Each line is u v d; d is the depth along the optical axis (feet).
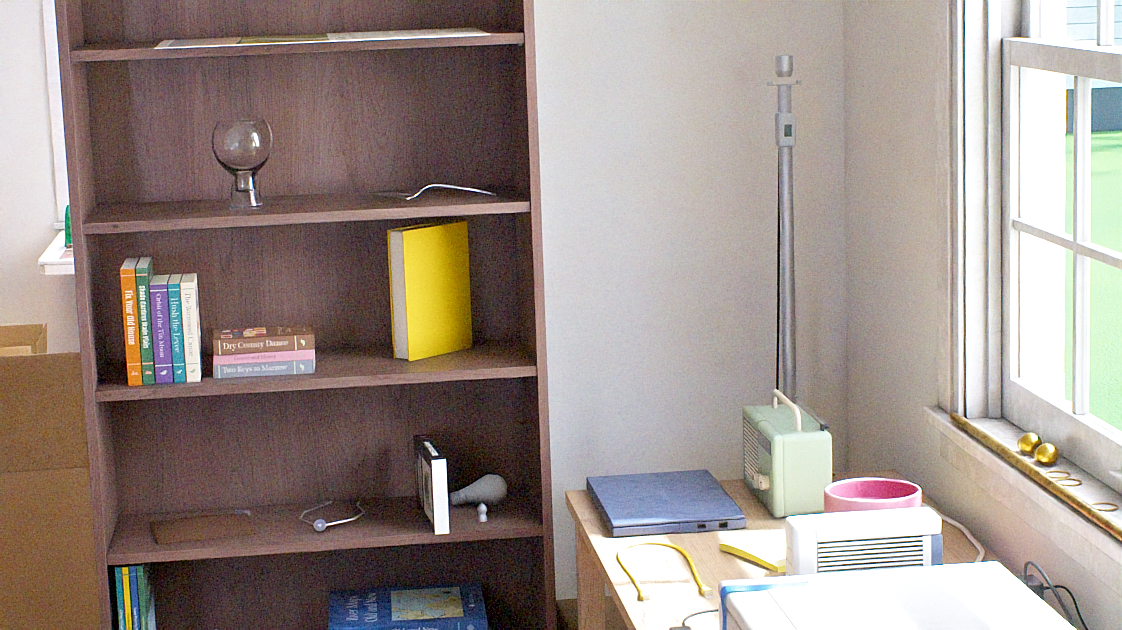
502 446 13.436
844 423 13.806
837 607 8.253
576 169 13.321
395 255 12.665
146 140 12.857
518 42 12.129
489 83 13.052
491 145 13.116
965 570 8.674
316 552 13.401
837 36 13.385
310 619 13.467
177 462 13.200
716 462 13.744
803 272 13.608
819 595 8.409
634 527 11.224
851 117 13.299
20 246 25.018
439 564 13.511
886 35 12.416
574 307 13.463
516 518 12.794
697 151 13.396
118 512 13.207
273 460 13.272
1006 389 11.195
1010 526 10.687
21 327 24.205
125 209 12.596
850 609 8.224
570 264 13.415
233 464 13.245
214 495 13.263
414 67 12.981
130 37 12.747
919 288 12.036
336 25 12.883
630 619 9.908
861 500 10.195
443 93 13.028
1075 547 9.653
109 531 12.593
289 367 12.442
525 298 12.874
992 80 10.979
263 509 13.204
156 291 12.219
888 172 12.535
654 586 10.372
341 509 13.139
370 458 13.345
